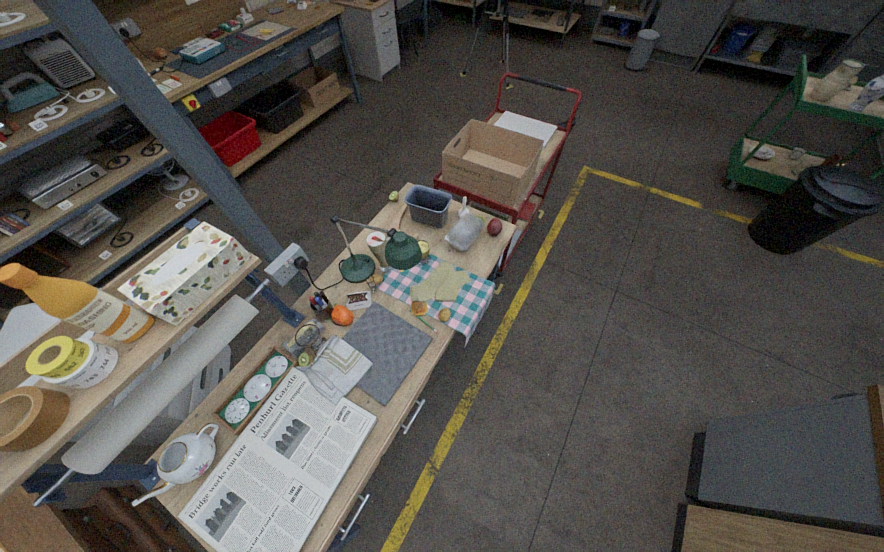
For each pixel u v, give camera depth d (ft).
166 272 2.225
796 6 10.303
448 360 6.604
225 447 3.326
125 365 2.118
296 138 10.891
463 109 11.687
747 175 8.516
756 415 4.701
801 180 6.931
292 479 3.075
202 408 3.540
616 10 13.283
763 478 4.137
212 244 2.355
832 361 6.459
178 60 7.777
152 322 2.266
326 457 3.172
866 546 2.843
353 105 11.960
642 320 7.018
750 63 11.867
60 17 1.653
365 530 5.116
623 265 7.820
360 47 12.165
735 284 7.474
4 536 3.292
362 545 5.016
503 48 12.989
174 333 2.237
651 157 10.028
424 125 11.179
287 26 8.770
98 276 7.516
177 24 8.065
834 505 3.277
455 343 6.802
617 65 13.288
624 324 6.973
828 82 6.800
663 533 5.033
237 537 2.844
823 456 3.589
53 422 1.884
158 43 7.910
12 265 1.607
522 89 12.378
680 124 10.955
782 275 7.586
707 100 11.738
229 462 3.162
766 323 6.930
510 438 5.799
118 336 2.105
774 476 4.012
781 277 7.557
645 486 5.372
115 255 7.760
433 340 3.928
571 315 7.112
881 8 9.562
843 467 3.358
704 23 11.714
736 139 10.451
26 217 6.490
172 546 4.739
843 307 7.106
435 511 5.235
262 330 7.041
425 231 4.890
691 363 6.485
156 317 2.308
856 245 8.030
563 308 7.210
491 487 5.400
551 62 13.527
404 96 12.245
